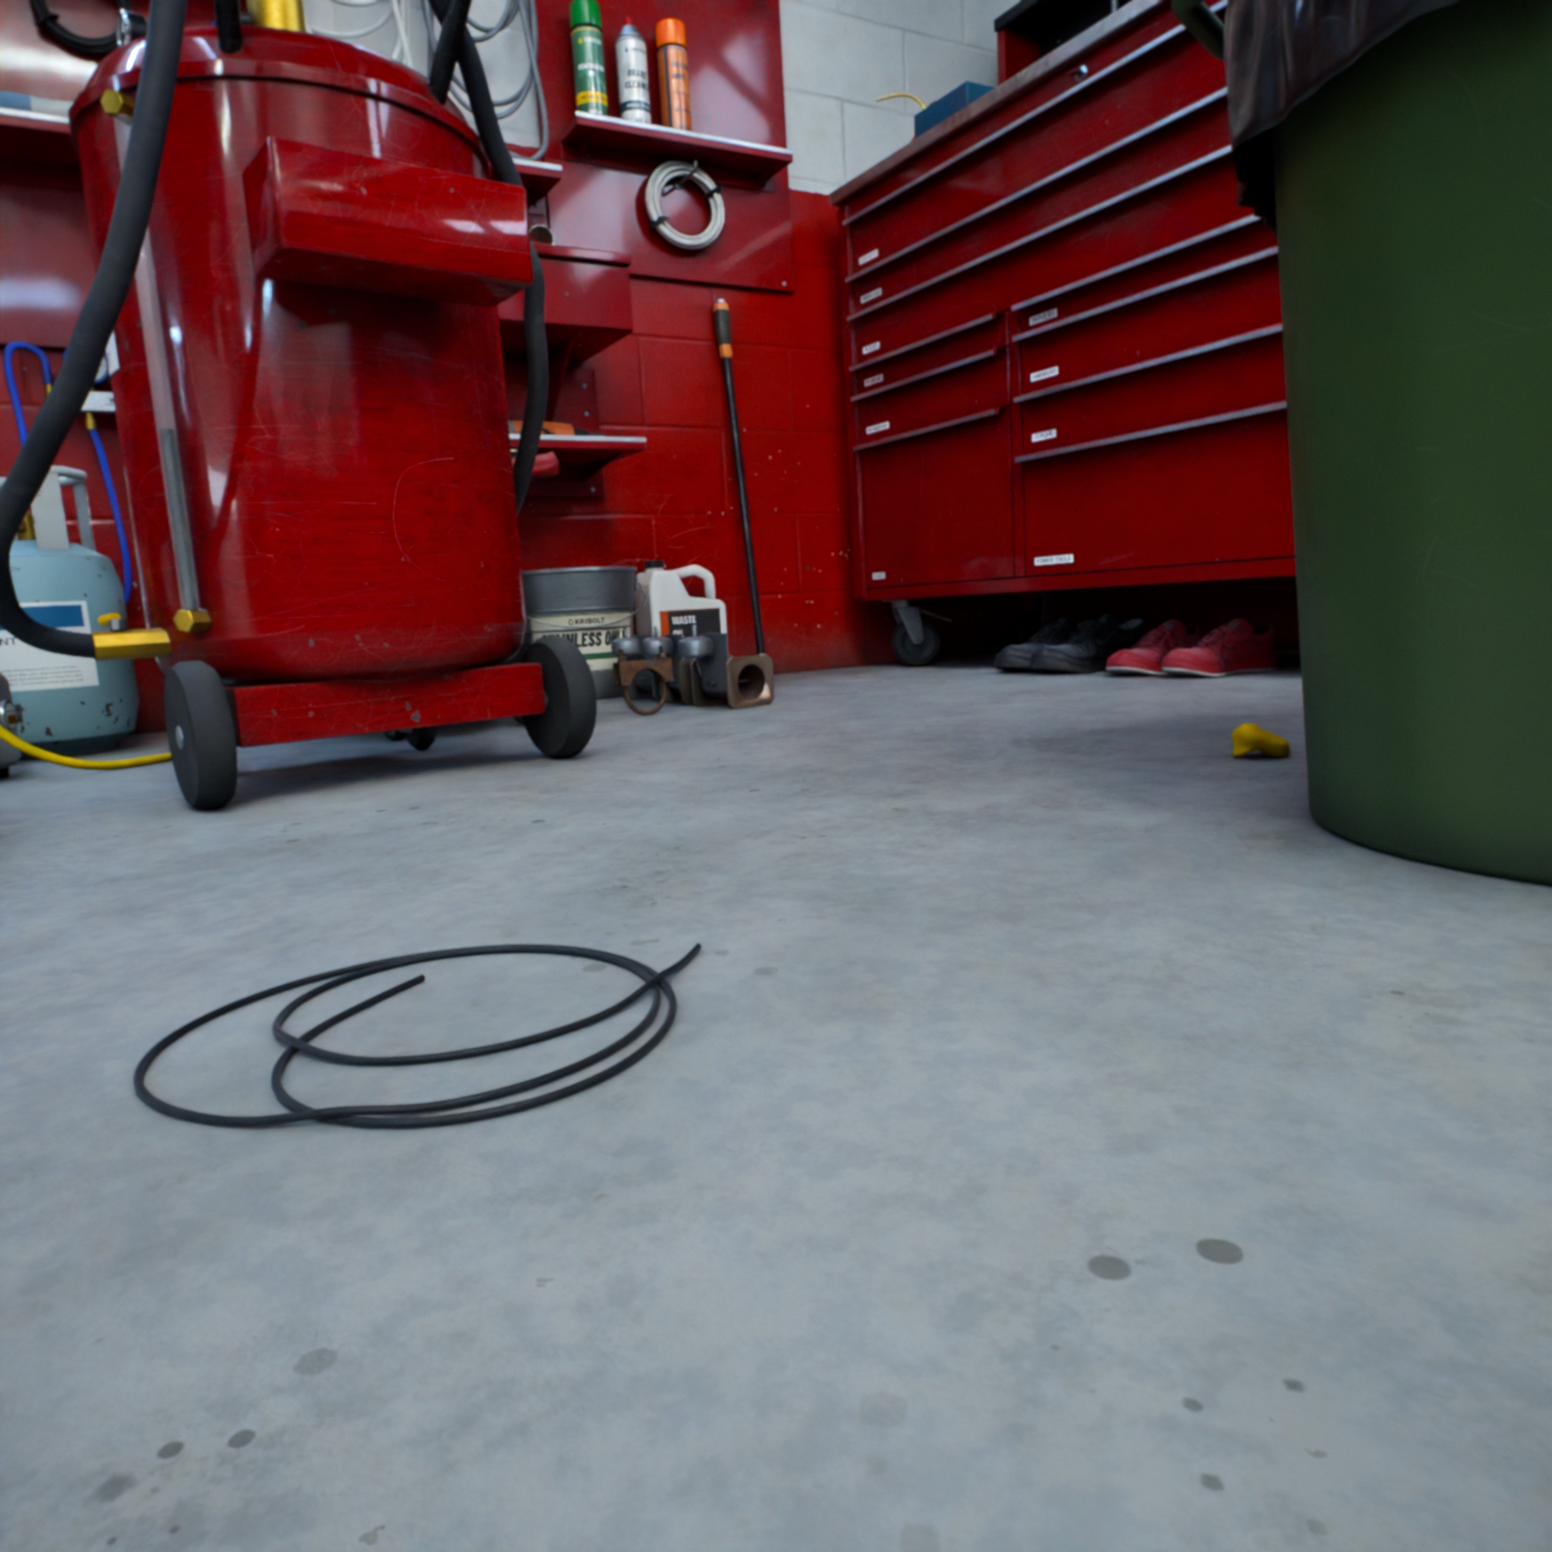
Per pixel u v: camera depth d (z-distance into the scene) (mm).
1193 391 1872
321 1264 301
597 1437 232
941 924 581
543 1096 392
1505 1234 284
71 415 943
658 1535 206
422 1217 322
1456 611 598
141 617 2092
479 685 1264
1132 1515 205
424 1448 232
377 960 563
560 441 2183
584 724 1310
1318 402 675
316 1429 239
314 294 1081
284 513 1099
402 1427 238
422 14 2232
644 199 2489
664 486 2605
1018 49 2837
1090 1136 347
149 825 1043
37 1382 260
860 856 746
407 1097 405
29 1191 351
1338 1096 364
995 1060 408
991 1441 224
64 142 1845
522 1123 379
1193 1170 323
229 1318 280
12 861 904
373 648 1145
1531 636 567
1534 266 535
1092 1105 368
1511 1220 290
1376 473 631
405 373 1135
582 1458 226
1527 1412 224
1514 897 570
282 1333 272
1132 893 618
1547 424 542
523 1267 294
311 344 1085
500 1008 493
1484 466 572
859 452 2703
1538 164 525
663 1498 215
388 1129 380
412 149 1127
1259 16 654
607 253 2171
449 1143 367
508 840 871
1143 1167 327
